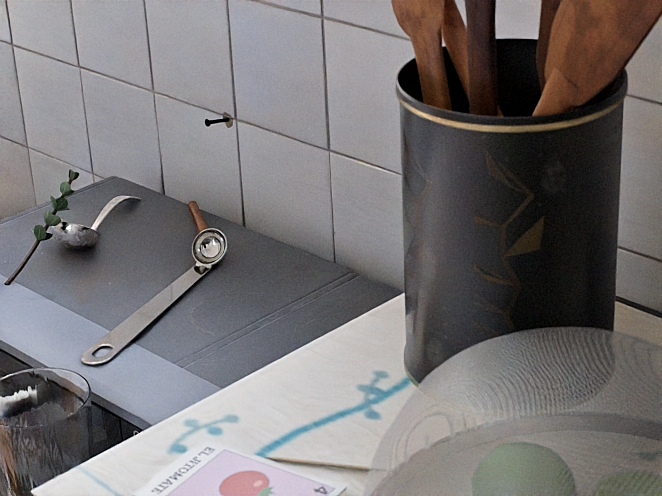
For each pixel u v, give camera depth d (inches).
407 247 30.02
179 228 47.15
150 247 45.99
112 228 47.39
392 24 41.92
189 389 38.07
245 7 46.26
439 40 29.44
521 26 38.58
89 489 28.29
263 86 46.99
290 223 48.48
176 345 40.37
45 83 56.20
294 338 40.42
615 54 26.21
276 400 30.86
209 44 48.19
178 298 42.85
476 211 28.00
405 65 29.79
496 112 29.18
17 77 57.60
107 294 43.28
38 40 55.48
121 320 41.80
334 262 47.61
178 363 39.51
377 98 43.43
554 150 27.33
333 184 46.22
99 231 47.23
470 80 28.99
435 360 30.16
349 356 32.36
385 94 43.13
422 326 30.18
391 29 42.02
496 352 27.56
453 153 27.71
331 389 31.17
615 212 29.22
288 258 44.86
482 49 28.46
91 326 41.44
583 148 27.58
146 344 40.50
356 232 46.25
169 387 38.17
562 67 27.15
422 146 28.26
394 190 44.32
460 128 27.38
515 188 27.58
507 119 26.93
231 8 46.77
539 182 27.55
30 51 56.23
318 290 42.93
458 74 30.40
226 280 43.73
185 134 50.91
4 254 46.02
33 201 60.02
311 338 40.38
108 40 52.21
